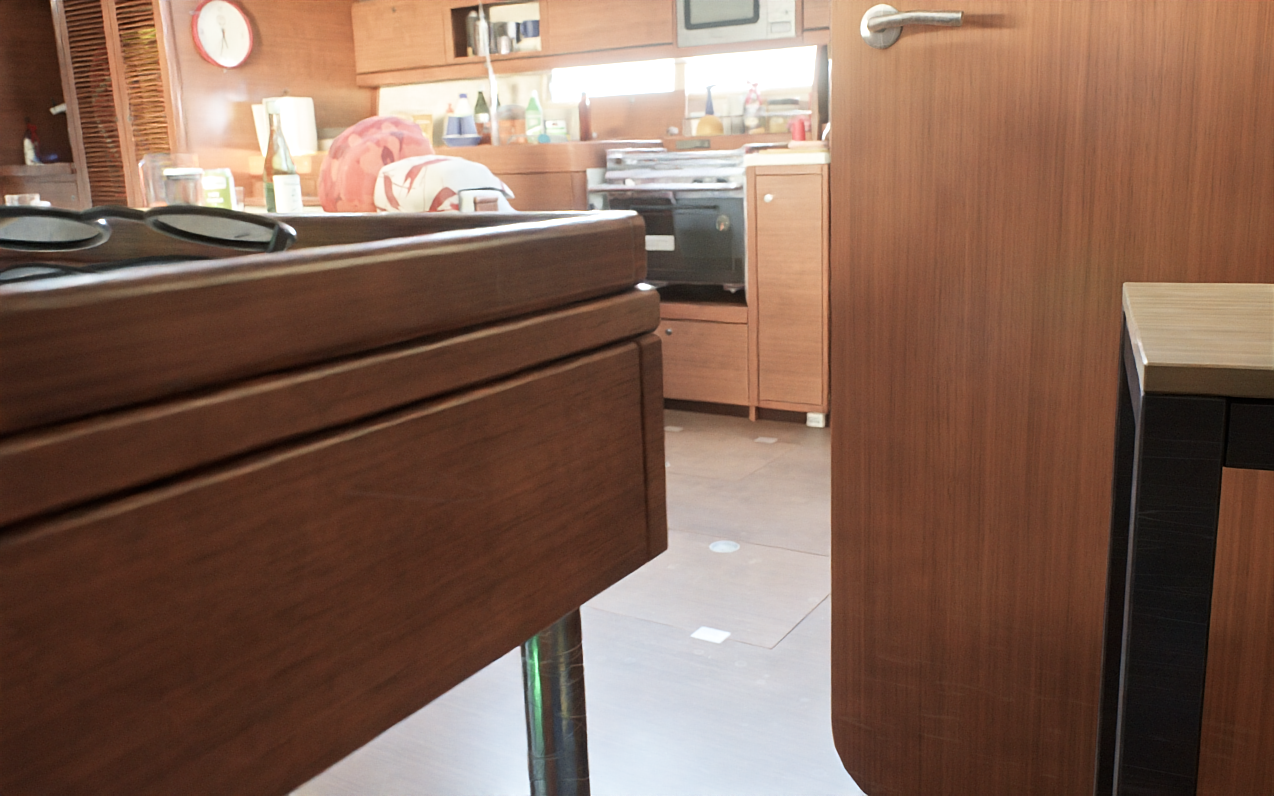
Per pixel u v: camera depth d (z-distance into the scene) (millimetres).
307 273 258
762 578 2208
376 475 280
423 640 301
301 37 4701
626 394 382
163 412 229
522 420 332
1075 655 1224
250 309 245
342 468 270
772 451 3136
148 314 223
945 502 1270
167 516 228
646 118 4309
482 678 1824
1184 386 531
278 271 251
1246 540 1106
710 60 4290
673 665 1846
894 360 1268
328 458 266
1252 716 1137
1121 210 1106
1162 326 634
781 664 1836
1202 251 1075
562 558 356
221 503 240
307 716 266
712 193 3472
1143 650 565
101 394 216
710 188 3353
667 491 2799
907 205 1223
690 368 3577
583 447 361
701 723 1655
